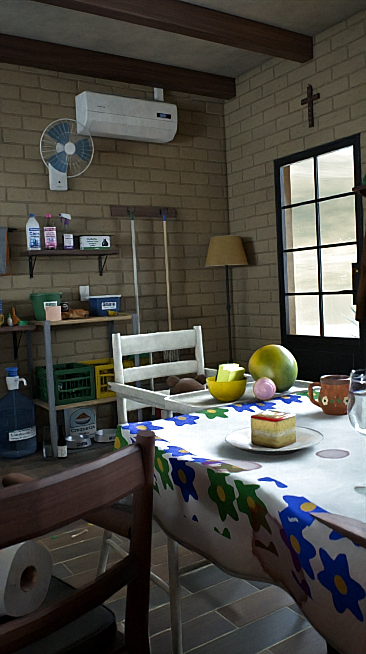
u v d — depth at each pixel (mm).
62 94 4301
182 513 1094
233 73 4841
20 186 4152
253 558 944
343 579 743
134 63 4415
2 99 4064
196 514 1056
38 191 4224
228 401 1623
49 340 3861
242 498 917
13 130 4110
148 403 1802
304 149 4345
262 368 1623
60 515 856
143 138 4605
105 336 4552
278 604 1950
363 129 3871
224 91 4889
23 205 4166
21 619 851
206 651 1714
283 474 969
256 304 4956
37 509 825
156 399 1720
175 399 1675
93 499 905
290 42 4058
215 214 5101
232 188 5111
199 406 1502
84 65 4193
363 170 3900
